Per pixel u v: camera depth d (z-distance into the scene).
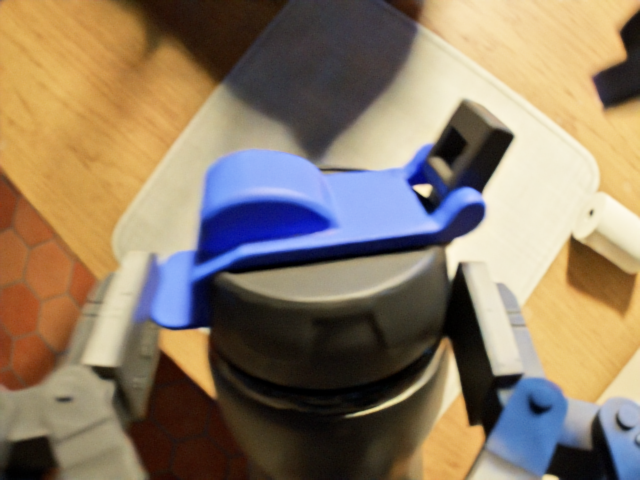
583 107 0.381
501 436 0.085
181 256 0.138
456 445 0.374
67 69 0.395
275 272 0.109
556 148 0.376
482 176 0.111
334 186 0.128
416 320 0.107
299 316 0.100
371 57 0.383
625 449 0.082
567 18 0.384
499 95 0.379
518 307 0.117
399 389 0.116
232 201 0.104
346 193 0.125
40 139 0.393
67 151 0.392
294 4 0.387
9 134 0.394
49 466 0.091
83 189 0.390
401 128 0.380
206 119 0.385
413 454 0.139
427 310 0.109
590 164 0.375
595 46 0.383
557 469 0.094
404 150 0.380
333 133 0.382
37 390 0.091
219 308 0.110
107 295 0.113
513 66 0.384
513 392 0.092
